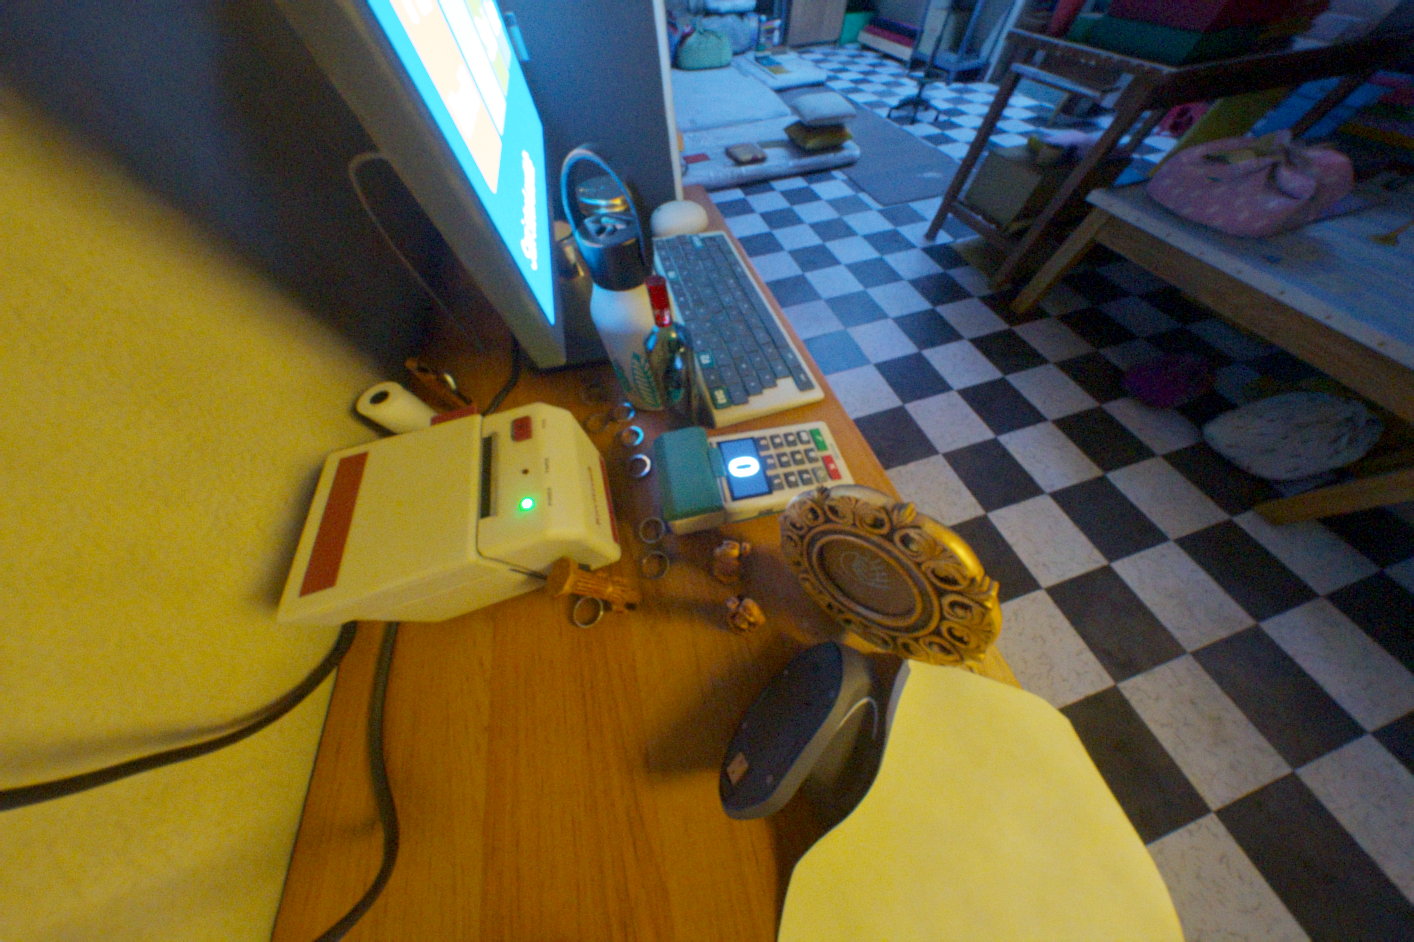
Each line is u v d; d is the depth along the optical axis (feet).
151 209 0.684
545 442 0.688
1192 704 2.555
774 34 12.288
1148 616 2.865
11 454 0.470
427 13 0.462
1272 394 3.846
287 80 1.093
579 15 1.178
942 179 7.156
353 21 0.311
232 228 0.819
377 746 0.683
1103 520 3.302
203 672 0.586
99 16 0.686
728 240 1.600
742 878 0.585
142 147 0.696
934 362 4.468
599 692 0.731
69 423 0.523
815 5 12.388
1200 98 3.510
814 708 0.565
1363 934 1.984
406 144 0.384
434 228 1.736
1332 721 2.476
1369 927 1.996
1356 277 2.762
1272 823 2.225
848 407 4.134
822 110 6.851
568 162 0.602
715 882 0.584
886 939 0.544
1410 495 2.561
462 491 0.621
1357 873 2.103
